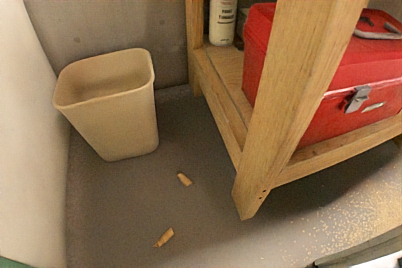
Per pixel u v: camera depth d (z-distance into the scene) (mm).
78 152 726
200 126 815
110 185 654
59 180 605
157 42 770
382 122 519
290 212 613
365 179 676
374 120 494
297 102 242
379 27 397
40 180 495
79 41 662
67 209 592
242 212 566
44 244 422
